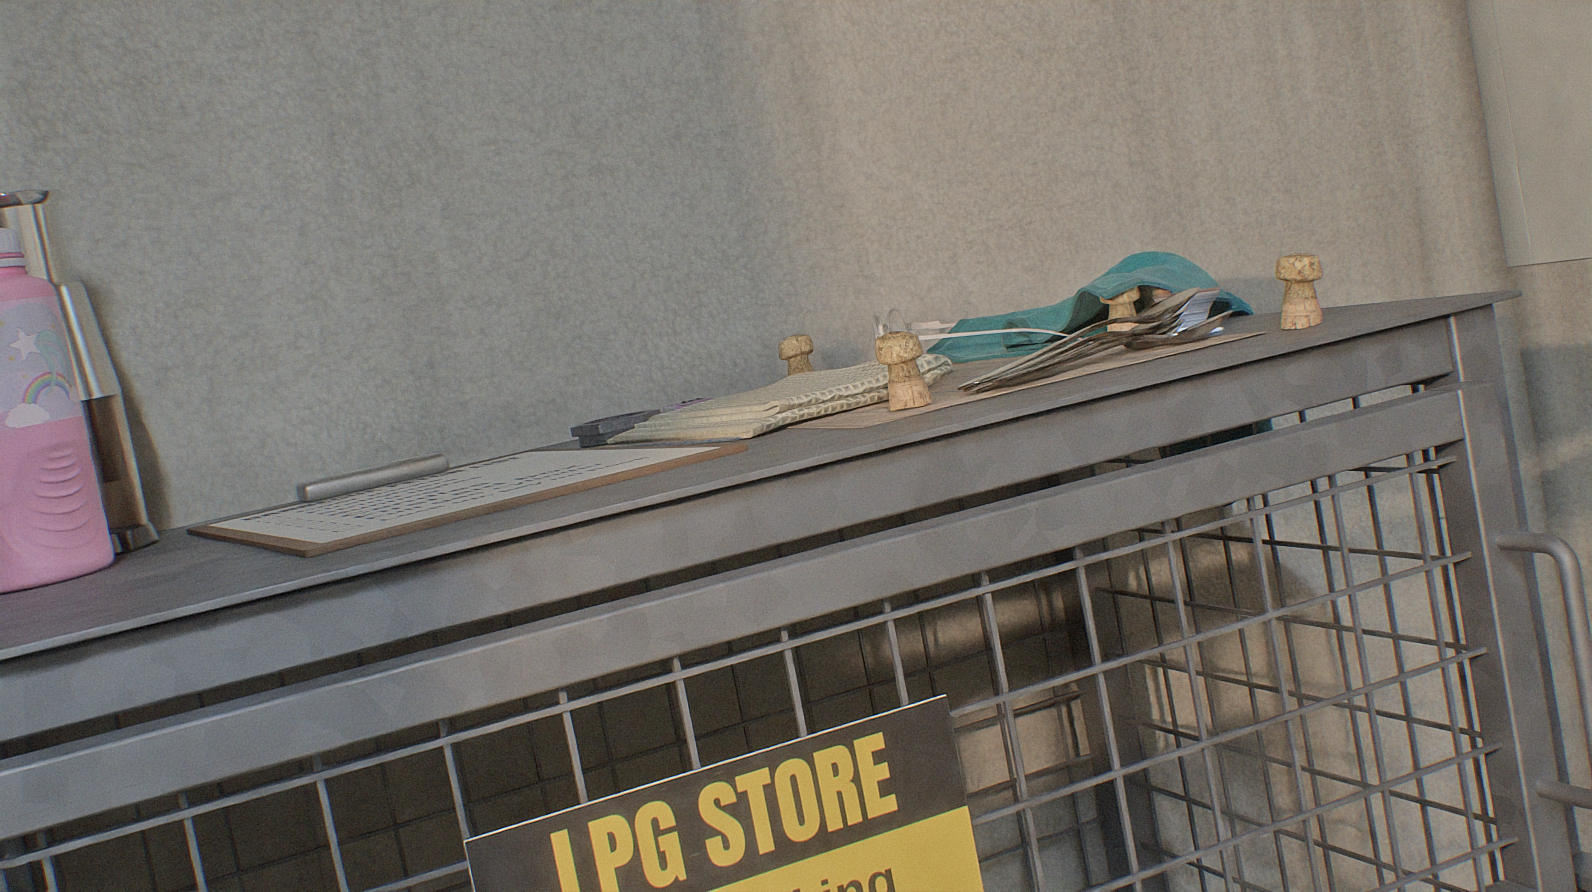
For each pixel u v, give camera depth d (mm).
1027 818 794
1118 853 1343
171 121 1111
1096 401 831
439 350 1176
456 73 1180
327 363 1148
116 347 1098
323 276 1147
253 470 1130
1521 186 1502
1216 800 833
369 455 1158
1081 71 1368
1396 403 868
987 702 783
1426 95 1500
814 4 1281
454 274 1180
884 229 1303
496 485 891
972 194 1331
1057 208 1360
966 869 776
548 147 1205
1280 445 832
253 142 1130
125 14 1101
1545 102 1460
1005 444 811
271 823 1134
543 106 1203
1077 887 1366
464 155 1182
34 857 633
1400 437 860
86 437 886
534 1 1201
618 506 725
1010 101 1344
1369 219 1476
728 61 1256
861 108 1296
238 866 1100
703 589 721
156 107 1107
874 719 758
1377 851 1082
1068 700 1363
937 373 978
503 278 1193
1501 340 1532
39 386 859
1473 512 882
